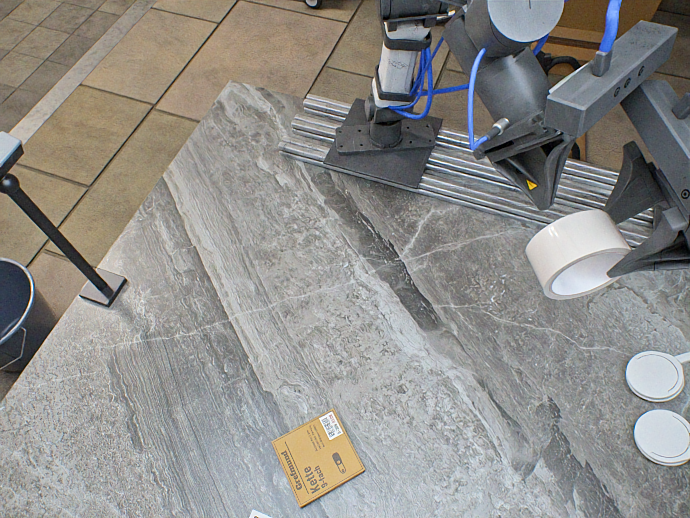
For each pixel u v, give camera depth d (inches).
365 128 40.98
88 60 91.41
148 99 86.29
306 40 93.76
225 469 29.60
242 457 29.92
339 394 31.75
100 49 92.99
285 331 33.99
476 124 82.02
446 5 26.22
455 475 29.23
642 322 33.90
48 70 89.98
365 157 39.91
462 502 28.50
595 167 39.31
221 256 37.10
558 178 19.44
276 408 31.36
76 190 76.38
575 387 31.73
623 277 35.67
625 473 29.14
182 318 34.60
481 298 35.01
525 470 29.30
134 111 84.86
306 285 35.75
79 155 79.98
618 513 28.09
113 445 30.39
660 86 16.40
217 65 90.55
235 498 28.80
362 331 33.90
